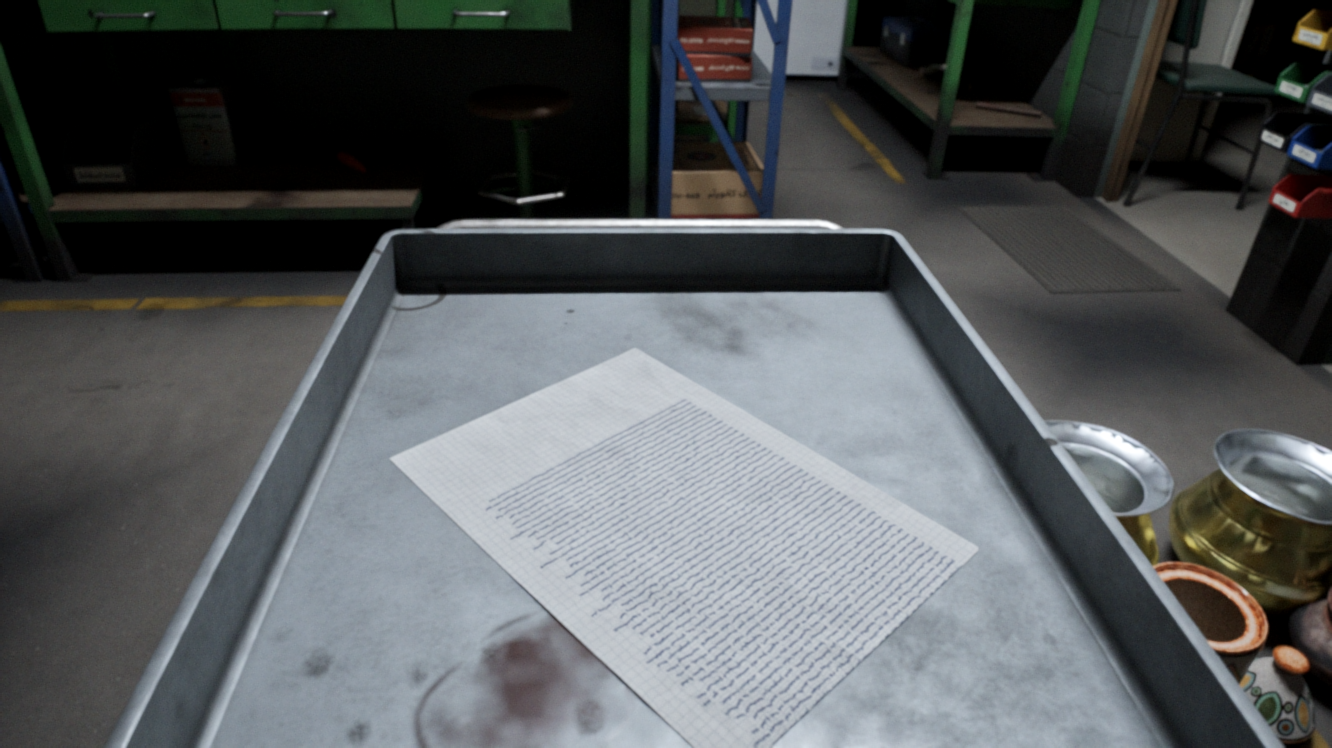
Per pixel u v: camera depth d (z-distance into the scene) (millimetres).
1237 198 3285
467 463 527
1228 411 1961
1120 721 379
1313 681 1295
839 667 402
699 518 490
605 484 514
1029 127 3242
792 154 3542
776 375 628
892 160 3520
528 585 441
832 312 717
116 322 2168
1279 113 2058
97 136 2534
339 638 408
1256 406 1983
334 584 438
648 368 630
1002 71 3796
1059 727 376
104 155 2573
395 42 2677
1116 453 1430
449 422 565
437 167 2703
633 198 2357
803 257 751
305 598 429
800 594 442
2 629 1307
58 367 1975
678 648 409
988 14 3919
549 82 2781
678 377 620
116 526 1521
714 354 651
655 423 570
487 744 362
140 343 2081
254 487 426
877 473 532
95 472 1649
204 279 2395
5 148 2624
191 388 1916
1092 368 2113
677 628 419
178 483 1631
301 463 491
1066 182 3282
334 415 553
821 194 3135
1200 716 351
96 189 2391
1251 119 4414
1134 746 368
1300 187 2045
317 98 2751
